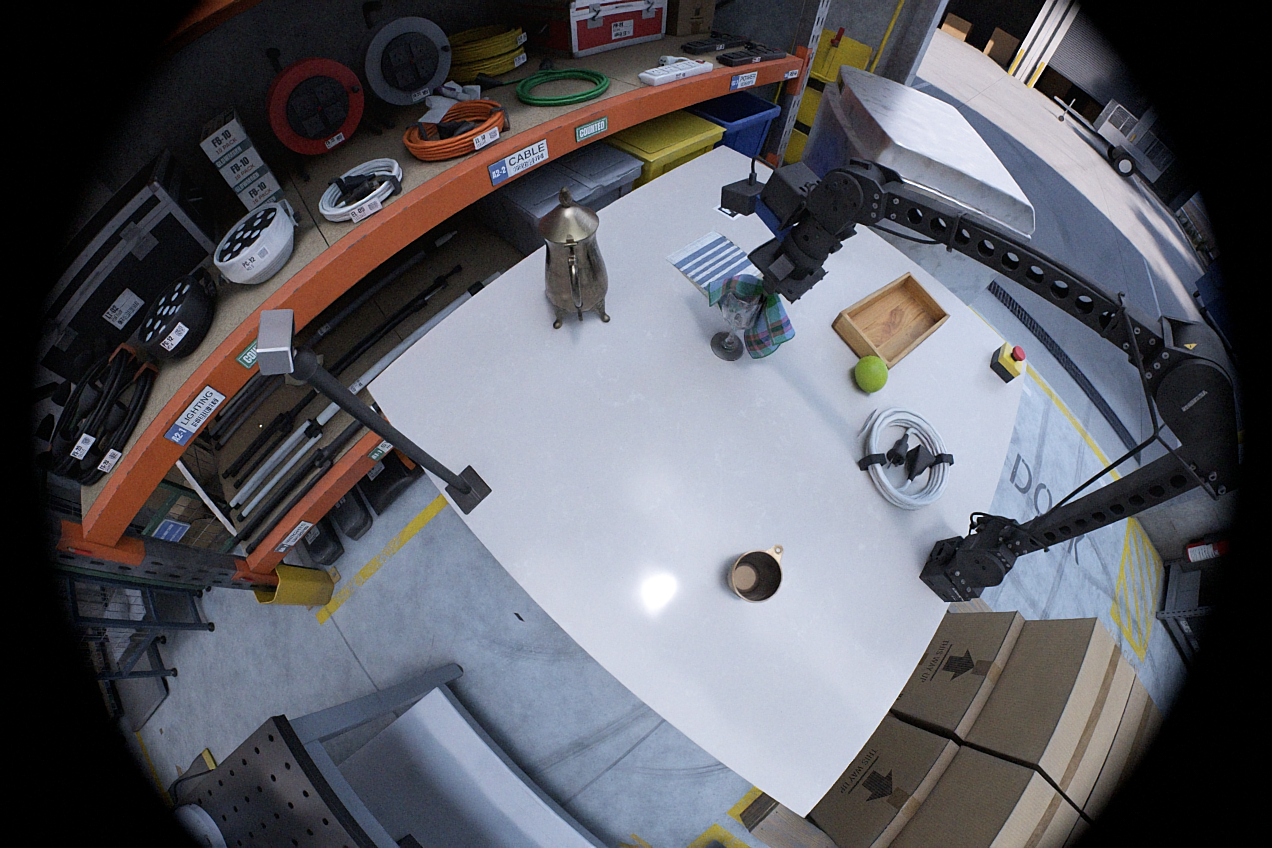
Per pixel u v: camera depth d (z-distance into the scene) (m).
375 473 1.273
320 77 0.548
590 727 1.052
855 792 0.733
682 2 0.967
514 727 1.037
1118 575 1.170
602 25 0.893
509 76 0.893
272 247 0.515
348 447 0.983
